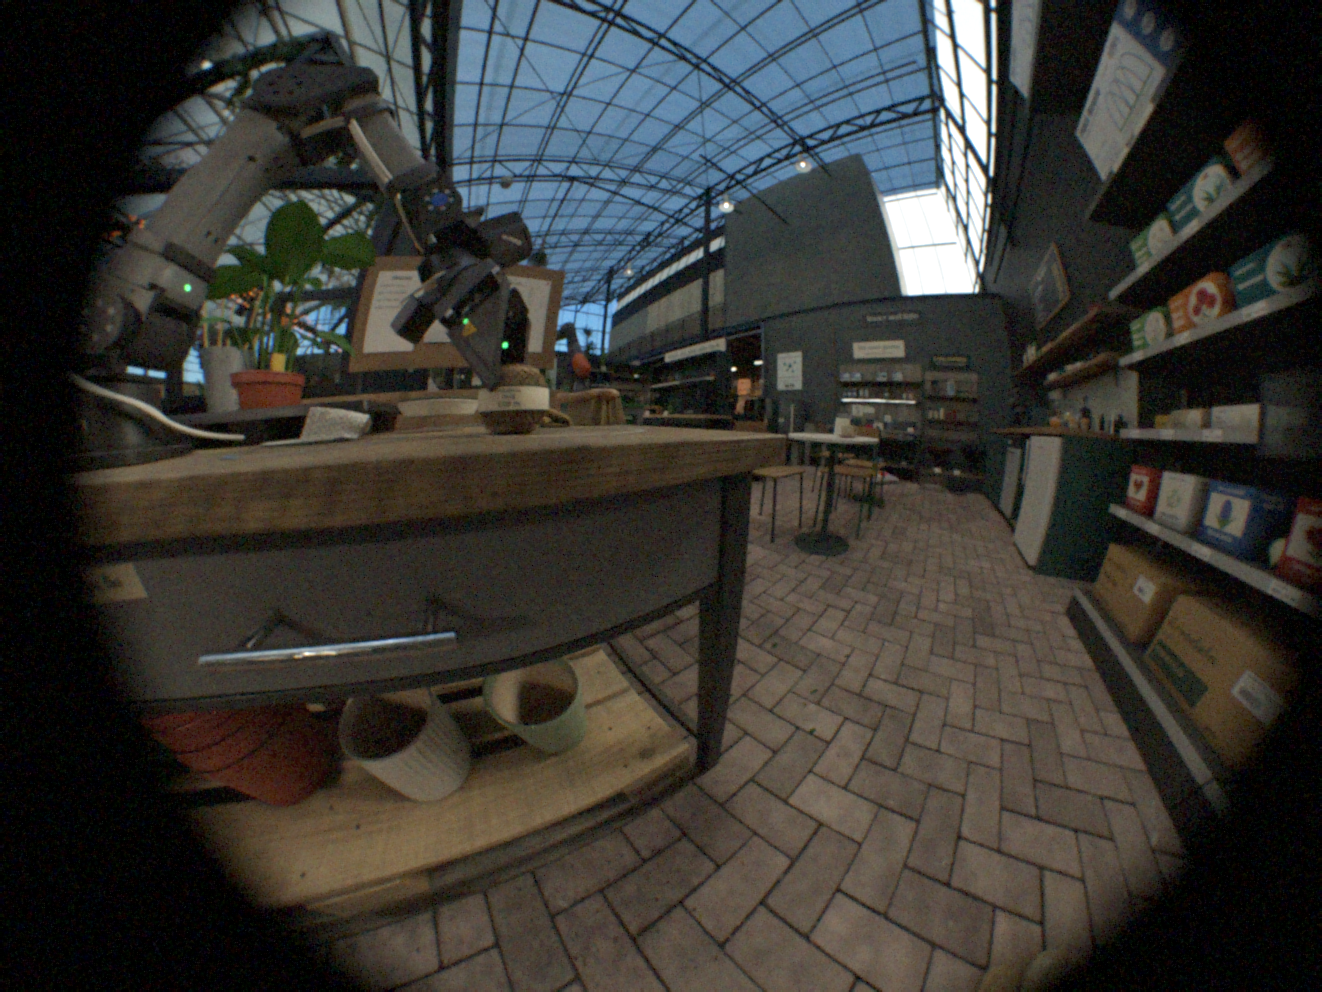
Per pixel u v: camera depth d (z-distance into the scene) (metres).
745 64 1.247
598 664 0.447
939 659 0.544
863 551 1.529
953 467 3.248
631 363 10.820
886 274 3.787
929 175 3.280
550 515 0.151
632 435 0.208
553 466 0.122
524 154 2.152
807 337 5.147
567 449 0.127
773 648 0.814
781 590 1.201
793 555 1.565
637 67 1.132
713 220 6.990
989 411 2.702
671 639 0.874
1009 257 1.449
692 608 1.075
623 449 0.149
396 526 0.080
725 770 0.346
